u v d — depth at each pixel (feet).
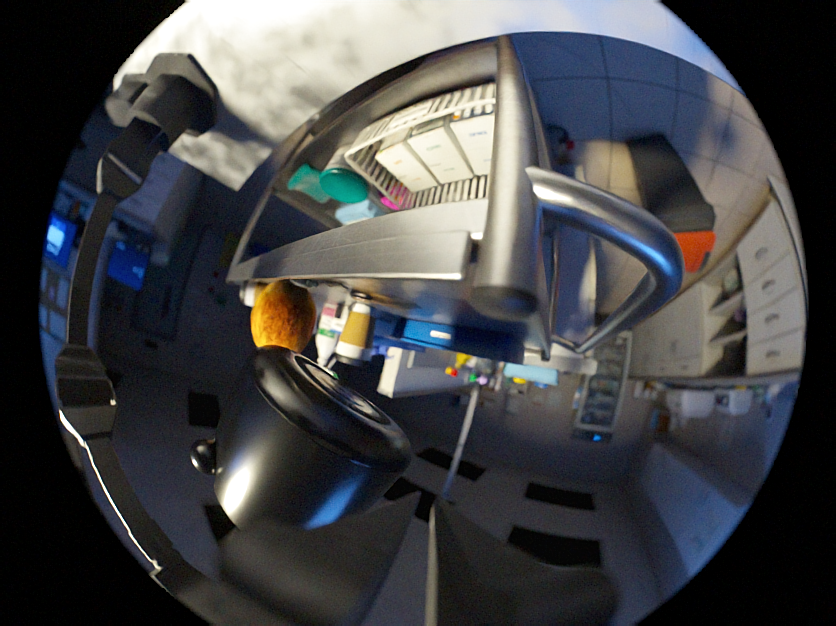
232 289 10.286
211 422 5.762
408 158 1.147
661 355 4.473
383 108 0.964
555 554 2.915
